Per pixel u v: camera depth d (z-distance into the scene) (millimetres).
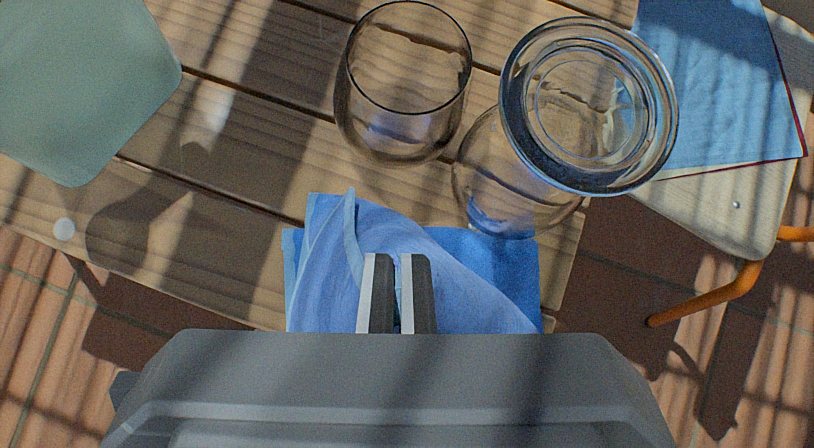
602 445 103
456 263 284
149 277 365
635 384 121
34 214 366
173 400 107
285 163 387
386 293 164
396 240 227
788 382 1131
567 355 120
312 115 409
